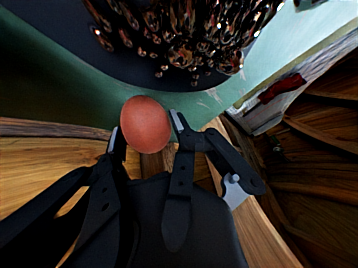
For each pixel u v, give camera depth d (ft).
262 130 4.231
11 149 0.529
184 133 0.244
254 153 5.203
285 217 1.468
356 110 3.803
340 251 0.977
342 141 3.448
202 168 1.605
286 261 0.456
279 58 0.310
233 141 2.707
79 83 0.229
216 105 0.488
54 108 0.277
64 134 0.623
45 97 0.251
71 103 0.269
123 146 0.293
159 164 0.627
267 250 0.486
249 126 3.940
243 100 2.265
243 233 0.545
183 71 0.187
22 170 0.508
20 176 0.499
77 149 0.615
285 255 0.456
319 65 1.865
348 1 0.265
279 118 3.582
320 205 1.769
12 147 0.533
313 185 1.984
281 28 0.245
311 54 1.583
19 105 0.266
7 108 0.271
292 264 0.449
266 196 1.558
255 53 0.269
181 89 0.229
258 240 0.504
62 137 0.632
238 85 0.387
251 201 0.538
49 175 0.522
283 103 2.804
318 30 0.288
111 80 0.240
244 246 0.541
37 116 0.295
